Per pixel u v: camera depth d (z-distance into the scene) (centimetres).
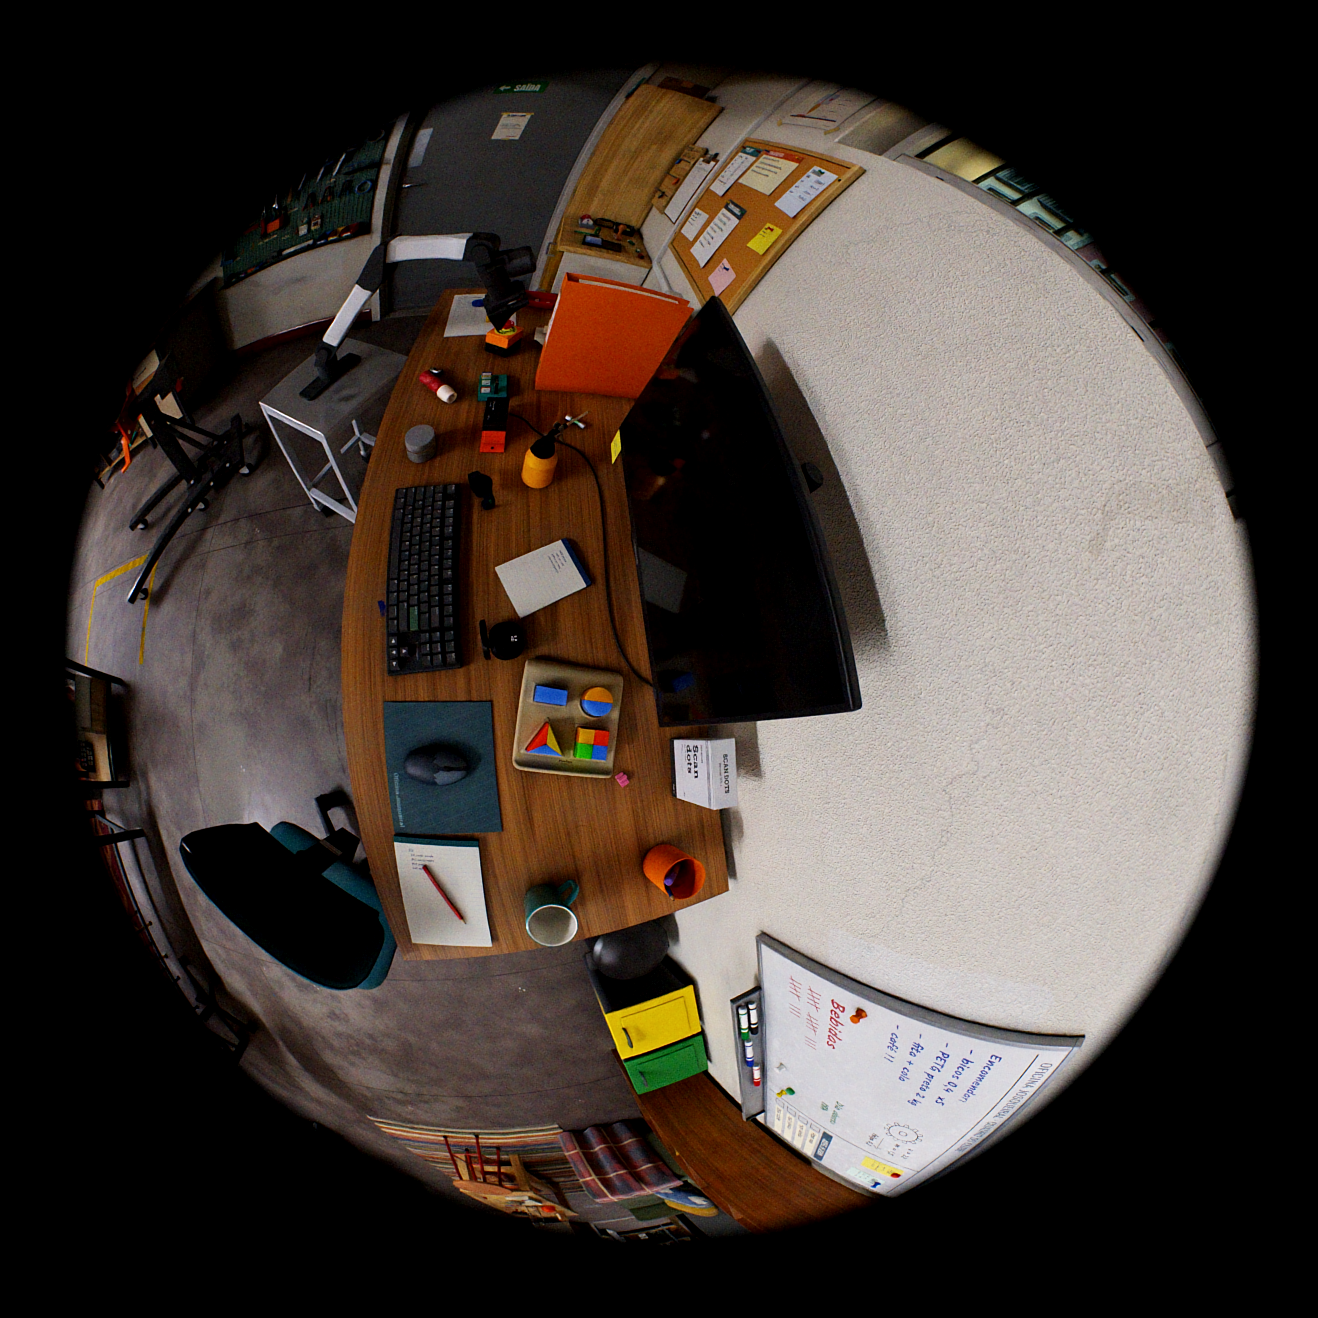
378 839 43.5
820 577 27.7
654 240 78.5
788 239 34.1
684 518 44.1
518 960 102.1
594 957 84.3
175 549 56.7
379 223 50.1
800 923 51.5
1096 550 15.3
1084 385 10.5
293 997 44.6
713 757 55.0
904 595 36.5
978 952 21.9
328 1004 54.4
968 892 26.1
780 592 31.6
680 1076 72.4
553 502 68.8
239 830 31.7
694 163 42.9
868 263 26.0
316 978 20.1
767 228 35.6
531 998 98.2
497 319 57.8
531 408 70.9
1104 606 15.3
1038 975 12.7
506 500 64.7
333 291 77.6
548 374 68.4
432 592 54.2
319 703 94.1
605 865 58.6
